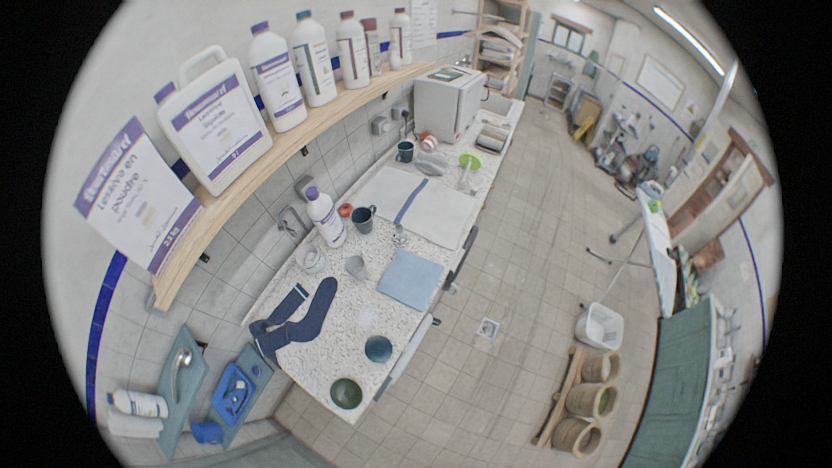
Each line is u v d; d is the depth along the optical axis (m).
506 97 1.629
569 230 1.916
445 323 1.506
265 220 0.643
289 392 1.180
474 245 1.850
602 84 2.303
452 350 1.396
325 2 0.362
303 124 0.454
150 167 0.164
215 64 0.245
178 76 0.145
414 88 0.981
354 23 0.388
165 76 0.144
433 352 1.394
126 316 0.172
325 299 0.715
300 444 0.923
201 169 0.265
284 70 0.329
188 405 0.247
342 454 0.939
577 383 1.059
